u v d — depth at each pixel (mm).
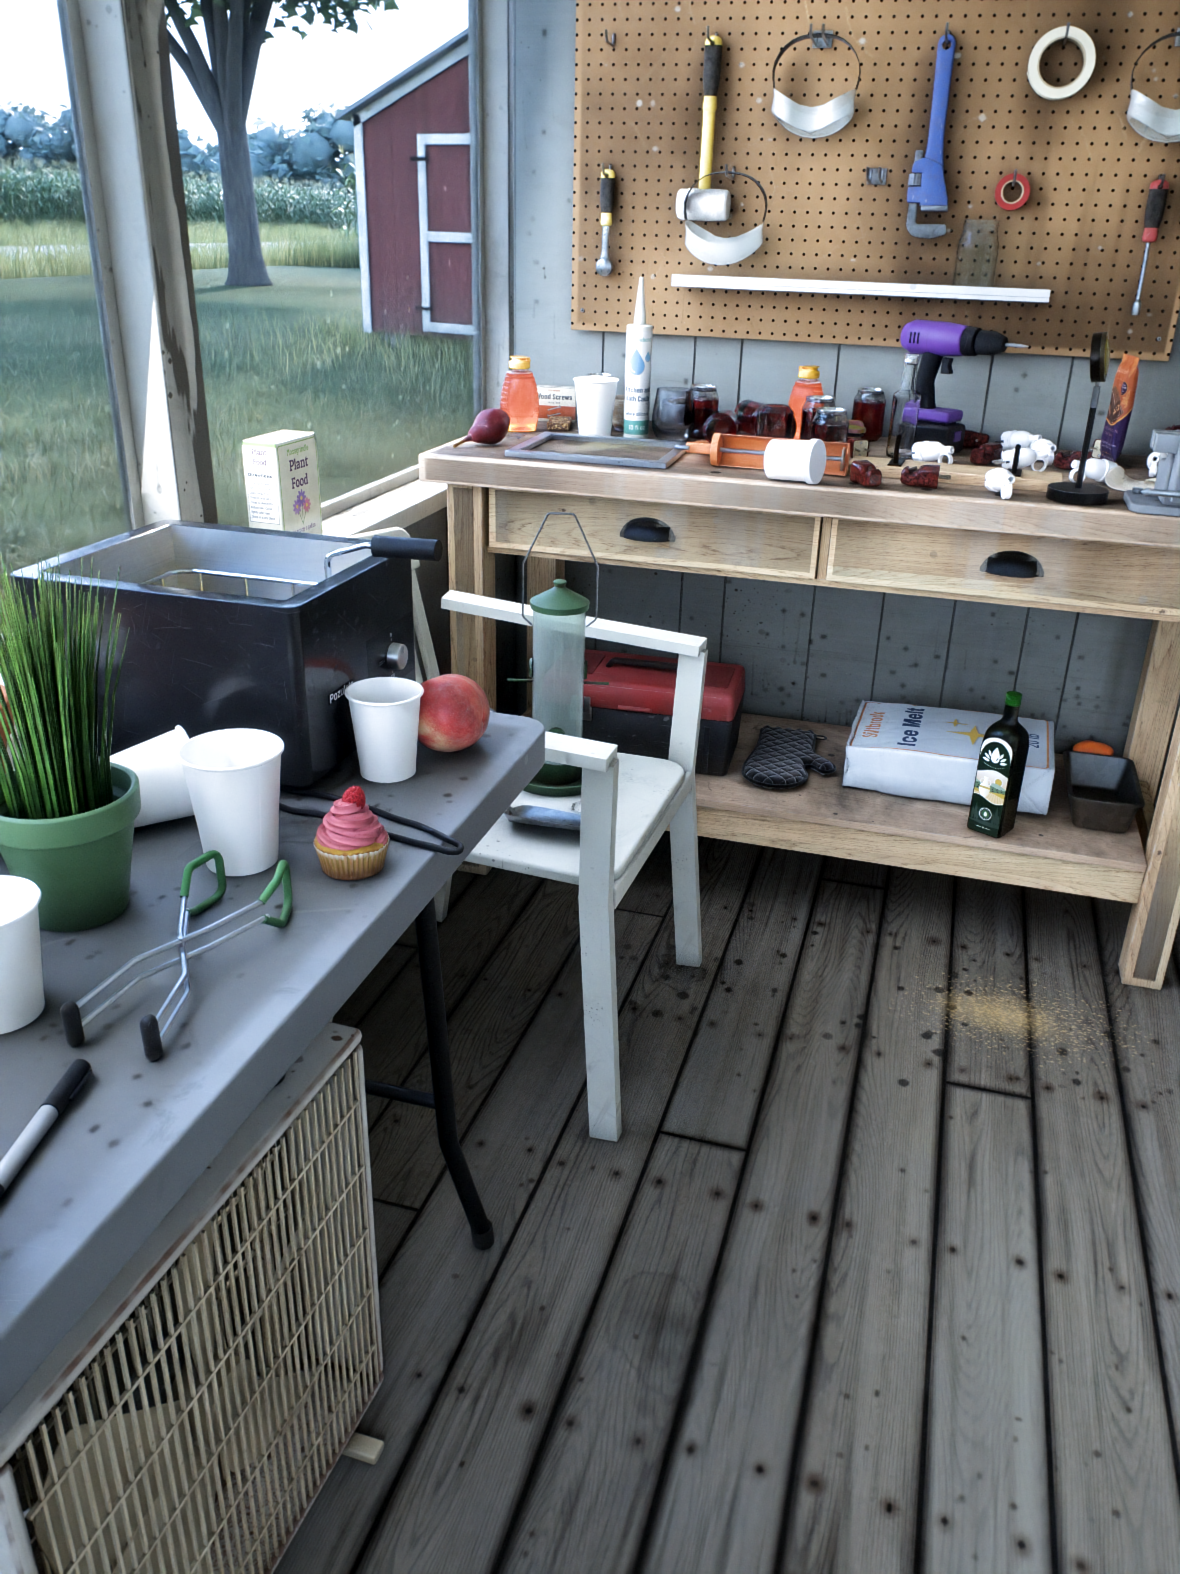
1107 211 2274
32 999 875
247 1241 1085
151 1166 752
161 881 1069
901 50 2265
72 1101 804
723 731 2456
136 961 899
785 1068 2036
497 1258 1647
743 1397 1463
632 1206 1741
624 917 2462
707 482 2096
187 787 1134
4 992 852
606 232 2508
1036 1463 1395
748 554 2183
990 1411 1455
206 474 1692
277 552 1402
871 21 2260
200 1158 803
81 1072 814
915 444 2266
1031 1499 1355
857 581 2147
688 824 2170
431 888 1135
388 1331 1535
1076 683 2651
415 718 1254
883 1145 1872
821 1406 1455
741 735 2709
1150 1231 1725
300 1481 1275
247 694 1190
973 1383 1490
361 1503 1330
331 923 1014
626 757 2125
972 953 2376
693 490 2109
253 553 1412
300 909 1033
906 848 2332
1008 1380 1495
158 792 1124
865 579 2142
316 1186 1337
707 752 2479
